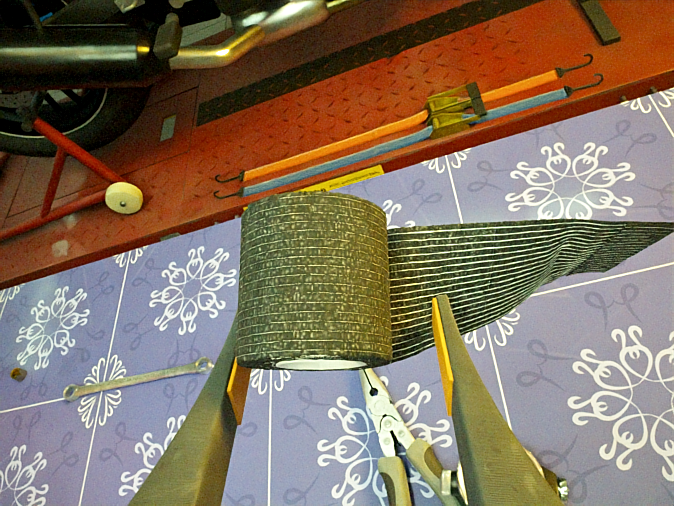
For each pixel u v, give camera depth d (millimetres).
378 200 593
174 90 1451
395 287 172
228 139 1241
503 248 170
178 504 116
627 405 397
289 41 1370
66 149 1098
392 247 171
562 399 416
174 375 562
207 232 667
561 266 191
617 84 918
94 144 1324
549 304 460
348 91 1174
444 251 170
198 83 1424
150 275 664
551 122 974
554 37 1033
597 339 430
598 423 397
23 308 722
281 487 460
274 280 136
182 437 131
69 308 687
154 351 595
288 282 135
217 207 1128
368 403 457
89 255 1213
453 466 419
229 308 588
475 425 126
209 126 1298
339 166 1058
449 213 549
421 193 576
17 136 1290
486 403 131
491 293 180
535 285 189
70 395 606
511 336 457
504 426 125
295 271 135
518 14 1107
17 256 1307
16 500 556
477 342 465
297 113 1199
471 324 186
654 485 364
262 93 1290
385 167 1043
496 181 548
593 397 408
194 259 650
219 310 592
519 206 523
